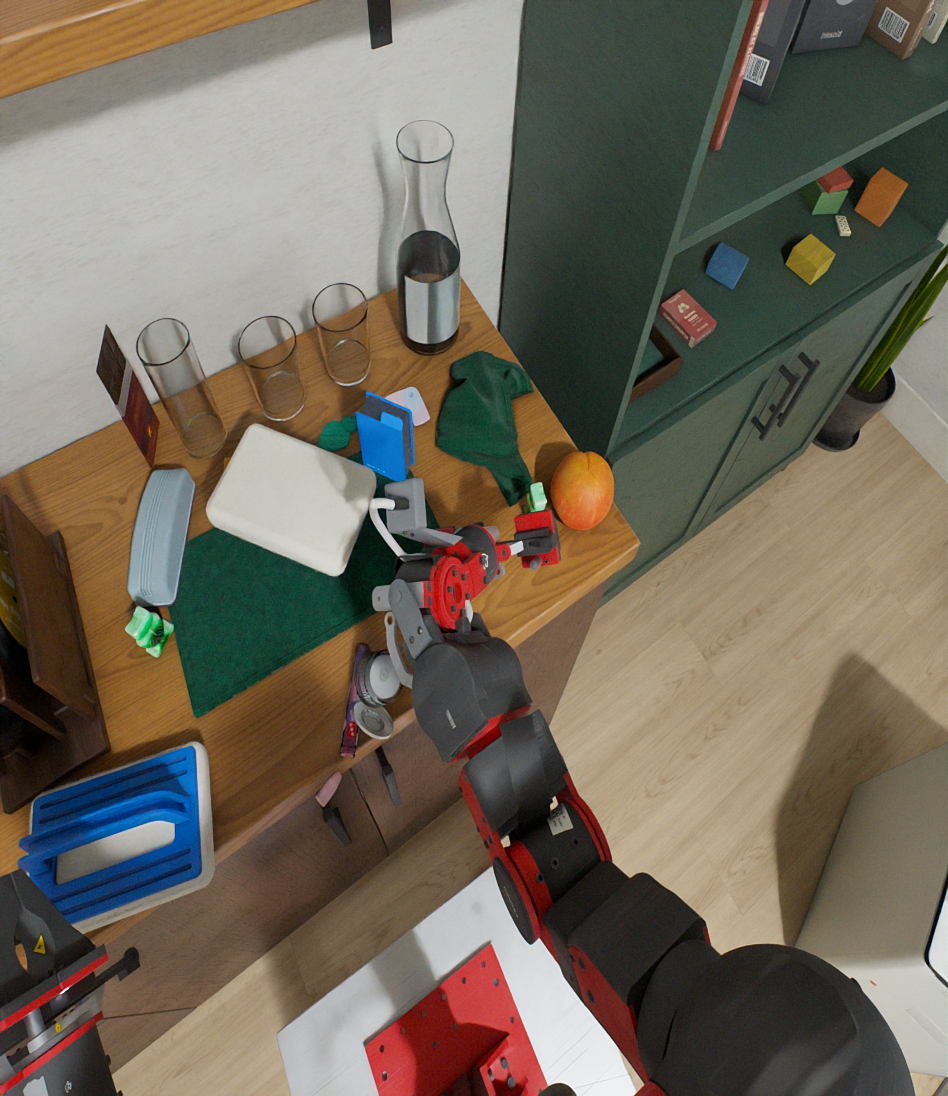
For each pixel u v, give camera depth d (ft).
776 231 4.203
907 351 6.272
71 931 1.370
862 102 3.012
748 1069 0.817
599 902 1.332
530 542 2.003
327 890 3.811
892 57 3.235
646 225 2.442
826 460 6.388
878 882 3.834
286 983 4.166
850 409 5.967
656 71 2.132
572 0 2.366
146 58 2.002
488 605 2.431
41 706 1.987
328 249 2.879
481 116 2.899
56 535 2.429
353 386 2.890
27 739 2.029
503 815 1.477
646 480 3.864
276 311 2.930
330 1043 2.769
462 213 3.212
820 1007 0.844
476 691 1.535
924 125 4.100
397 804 2.761
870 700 5.258
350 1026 2.802
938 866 3.369
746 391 3.813
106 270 2.354
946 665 5.434
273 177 2.506
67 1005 1.310
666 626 5.475
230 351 2.922
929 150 4.127
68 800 1.948
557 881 1.439
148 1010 3.139
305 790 2.120
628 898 1.230
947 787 3.704
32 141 1.962
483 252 3.484
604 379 3.085
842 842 4.571
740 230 4.187
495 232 3.438
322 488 2.294
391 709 2.232
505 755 1.524
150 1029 3.452
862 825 4.431
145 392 2.793
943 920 3.124
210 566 2.431
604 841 1.493
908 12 3.117
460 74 2.697
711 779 4.906
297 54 2.263
